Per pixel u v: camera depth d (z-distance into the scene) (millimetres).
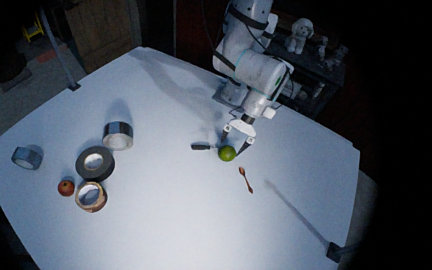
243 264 543
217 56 532
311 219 619
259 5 390
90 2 1948
